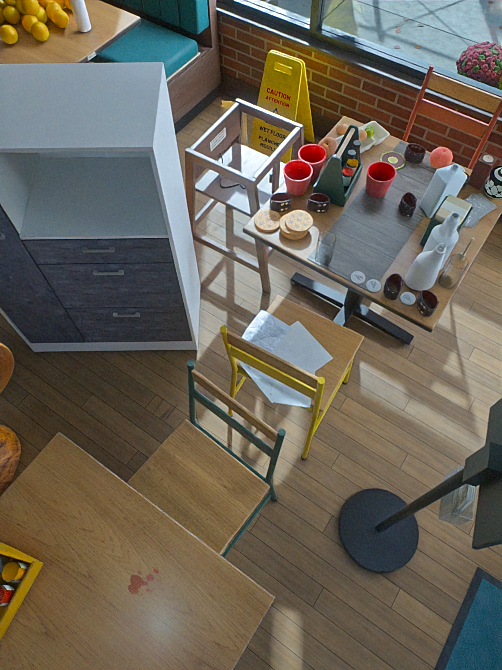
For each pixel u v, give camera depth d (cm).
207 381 144.3
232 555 196.9
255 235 180.4
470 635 182.9
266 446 147.2
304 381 149.7
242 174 198.1
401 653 180.9
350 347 190.1
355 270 171.7
